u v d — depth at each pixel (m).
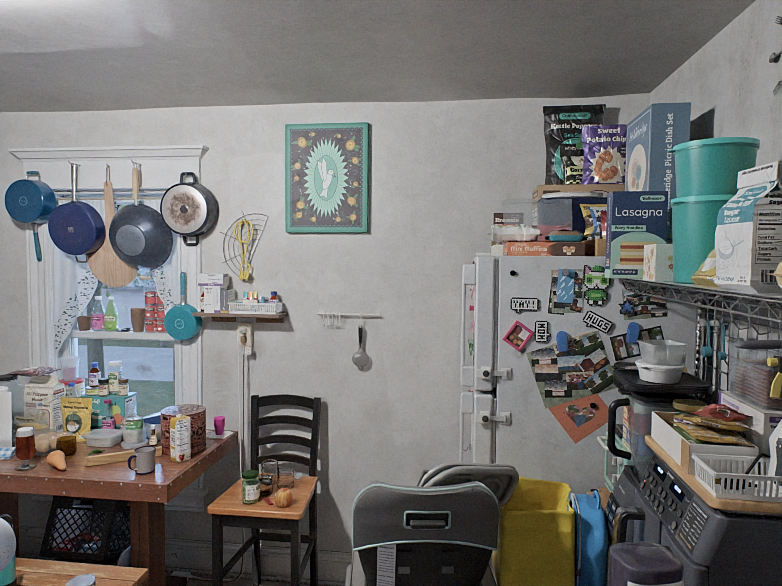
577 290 1.926
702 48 2.036
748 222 1.074
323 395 2.903
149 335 3.070
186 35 1.922
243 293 2.933
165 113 2.939
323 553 2.936
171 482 2.256
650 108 1.926
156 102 2.834
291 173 2.828
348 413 2.890
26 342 3.122
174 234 2.988
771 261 1.063
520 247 1.951
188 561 3.037
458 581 1.510
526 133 2.694
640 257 1.812
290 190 2.833
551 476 1.974
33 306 3.083
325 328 2.883
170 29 1.871
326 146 2.796
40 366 3.102
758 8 1.648
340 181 2.796
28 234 3.065
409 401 2.843
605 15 1.781
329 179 2.803
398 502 1.446
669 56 2.129
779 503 1.050
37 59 2.190
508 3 1.693
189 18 1.779
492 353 1.981
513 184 2.715
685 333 1.887
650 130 1.922
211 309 2.841
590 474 1.955
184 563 3.040
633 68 2.260
